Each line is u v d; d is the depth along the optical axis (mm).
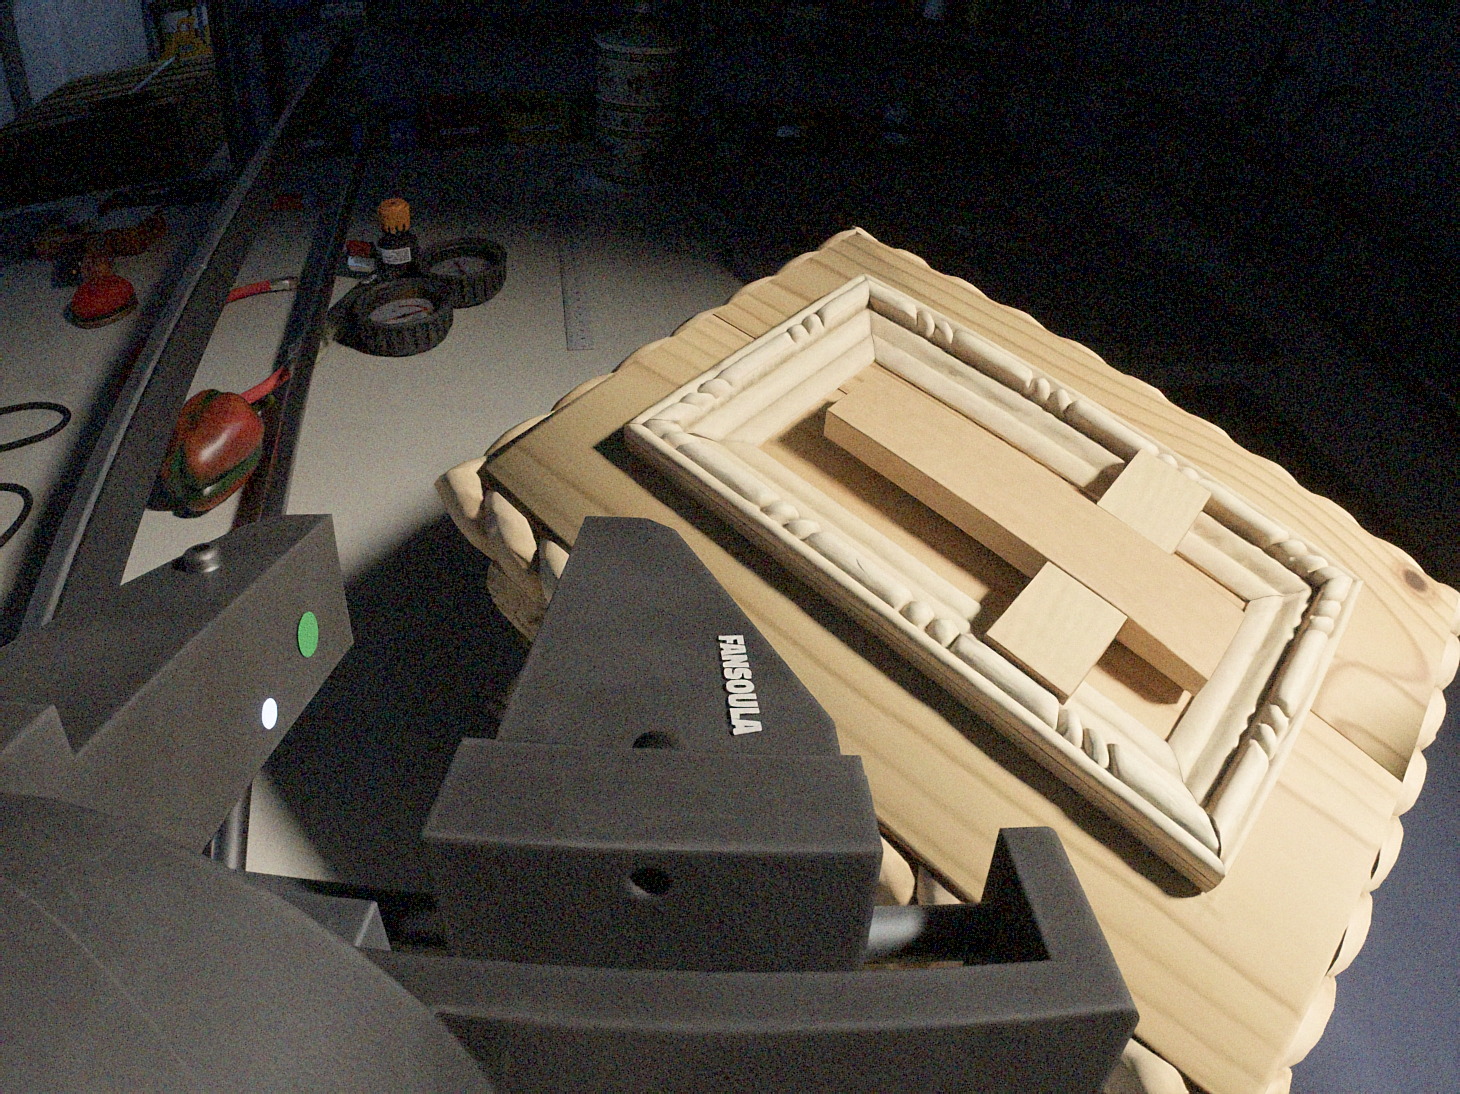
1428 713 237
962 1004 53
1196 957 195
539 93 2296
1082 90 2815
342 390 724
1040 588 247
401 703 497
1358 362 1075
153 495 602
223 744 103
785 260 951
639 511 287
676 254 986
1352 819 215
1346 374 1031
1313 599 254
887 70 2624
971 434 286
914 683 247
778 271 383
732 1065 53
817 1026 51
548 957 64
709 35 2056
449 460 666
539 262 940
